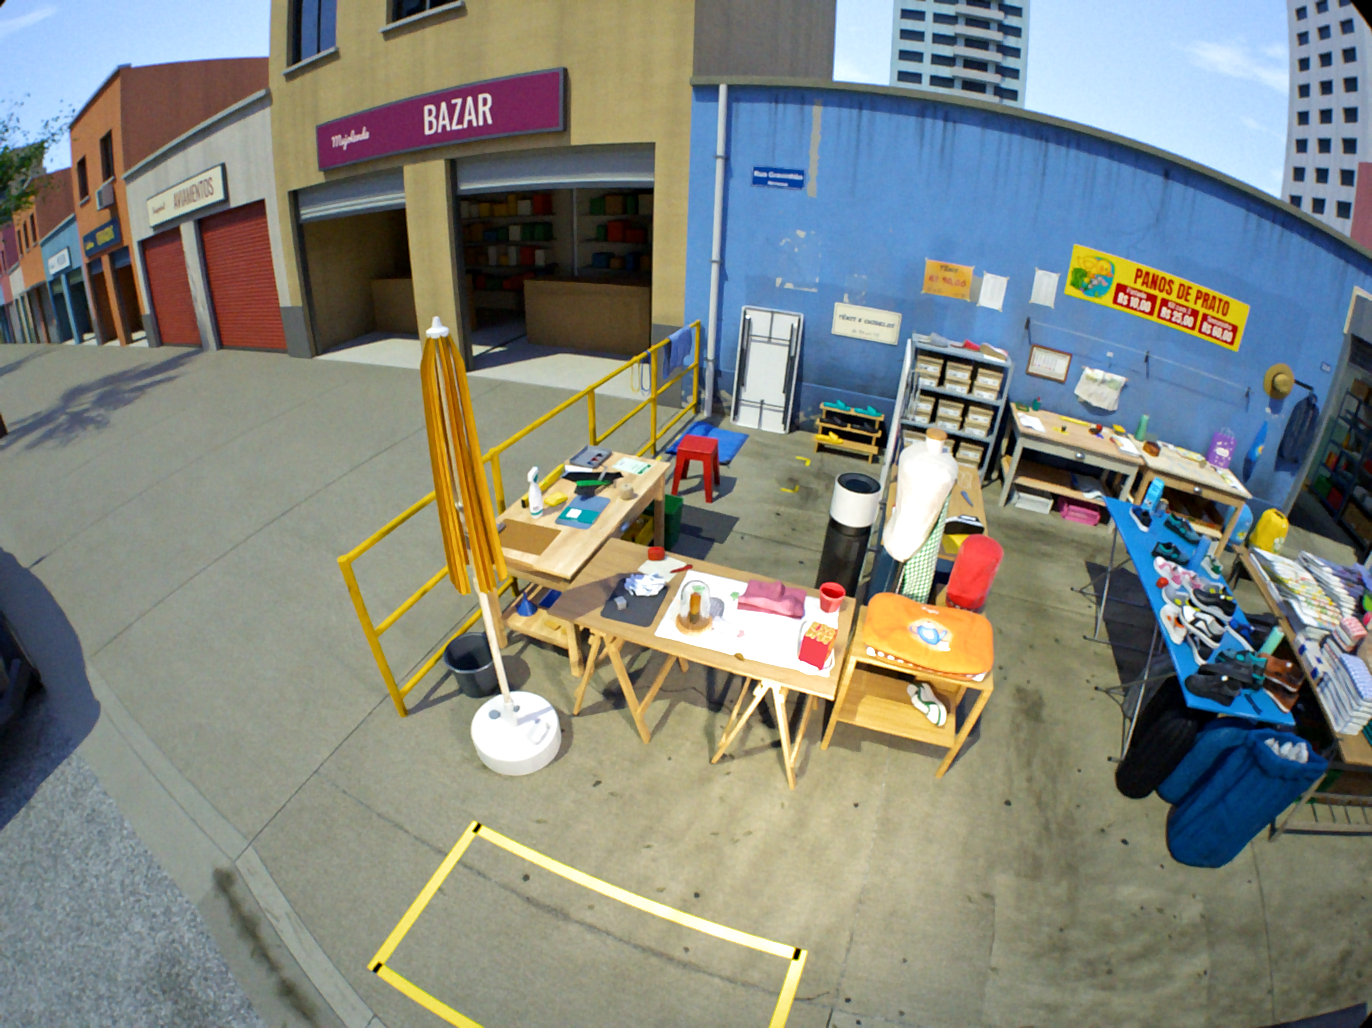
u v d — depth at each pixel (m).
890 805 2.355
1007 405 4.853
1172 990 1.323
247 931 1.585
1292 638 2.109
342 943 1.662
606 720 2.769
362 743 2.513
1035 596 3.622
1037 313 4.336
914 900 1.951
